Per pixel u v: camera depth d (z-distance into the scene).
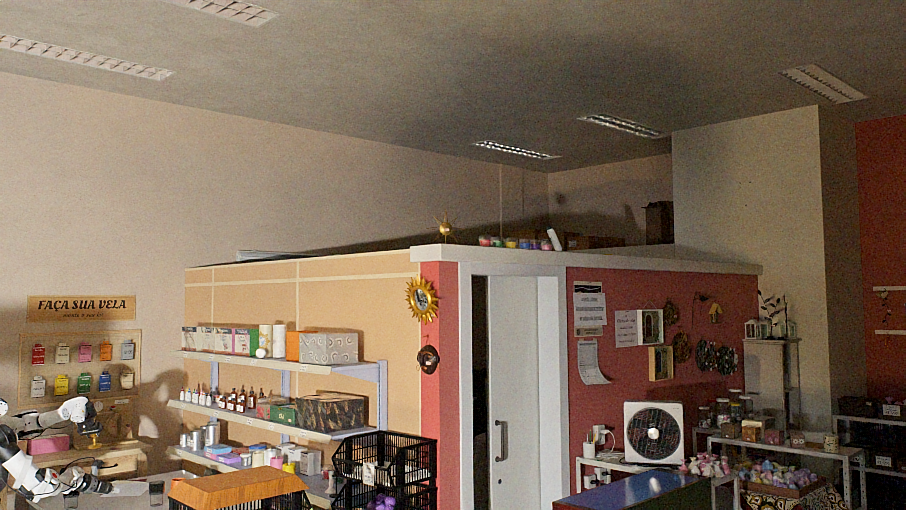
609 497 3.331
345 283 4.262
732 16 4.145
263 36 4.399
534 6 3.981
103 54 4.696
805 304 6.044
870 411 5.627
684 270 5.335
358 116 6.324
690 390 5.401
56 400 5.136
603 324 4.629
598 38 4.478
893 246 6.422
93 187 5.407
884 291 6.438
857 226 6.585
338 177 6.976
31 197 5.113
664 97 5.802
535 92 5.634
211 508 2.426
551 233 4.364
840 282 6.187
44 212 5.166
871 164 6.577
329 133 6.930
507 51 4.699
